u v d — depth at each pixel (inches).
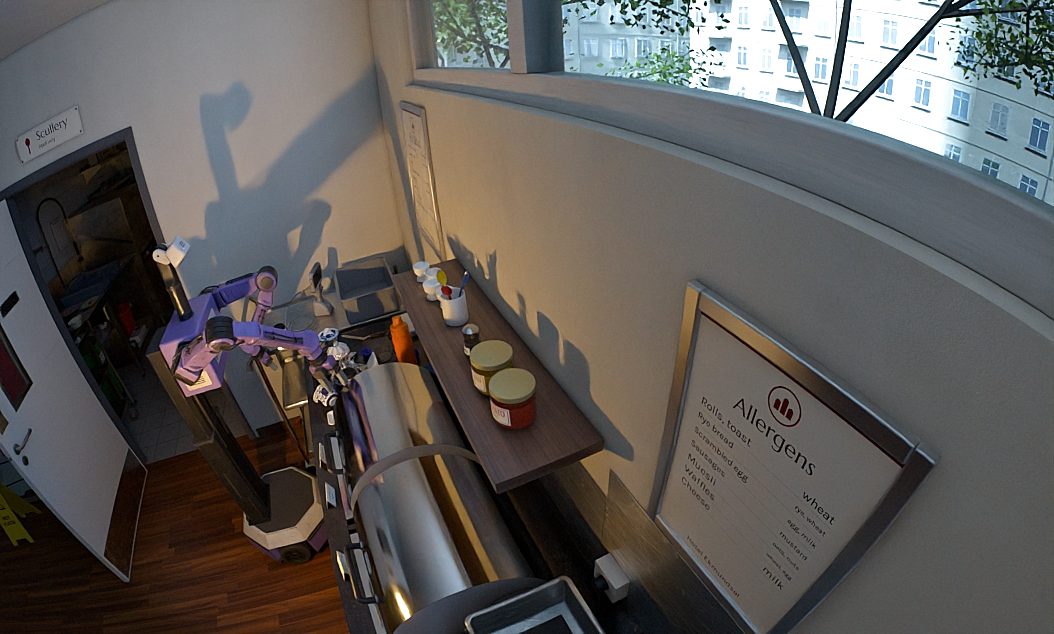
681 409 21.46
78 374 72.94
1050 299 6.79
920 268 9.58
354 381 58.05
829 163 12.62
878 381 11.64
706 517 21.80
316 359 61.34
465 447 51.60
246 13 63.63
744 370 16.97
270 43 68.91
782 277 14.42
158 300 150.92
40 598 52.74
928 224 10.00
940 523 9.77
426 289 47.65
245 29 65.15
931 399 9.92
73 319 94.03
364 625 38.05
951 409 9.31
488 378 34.61
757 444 17.17
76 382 71.39
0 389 44.15
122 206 127.96
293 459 100.87
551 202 28.99
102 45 51.04
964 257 9.14
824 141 12.50
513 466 29.98
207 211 78.06
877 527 11.66
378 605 36.94
